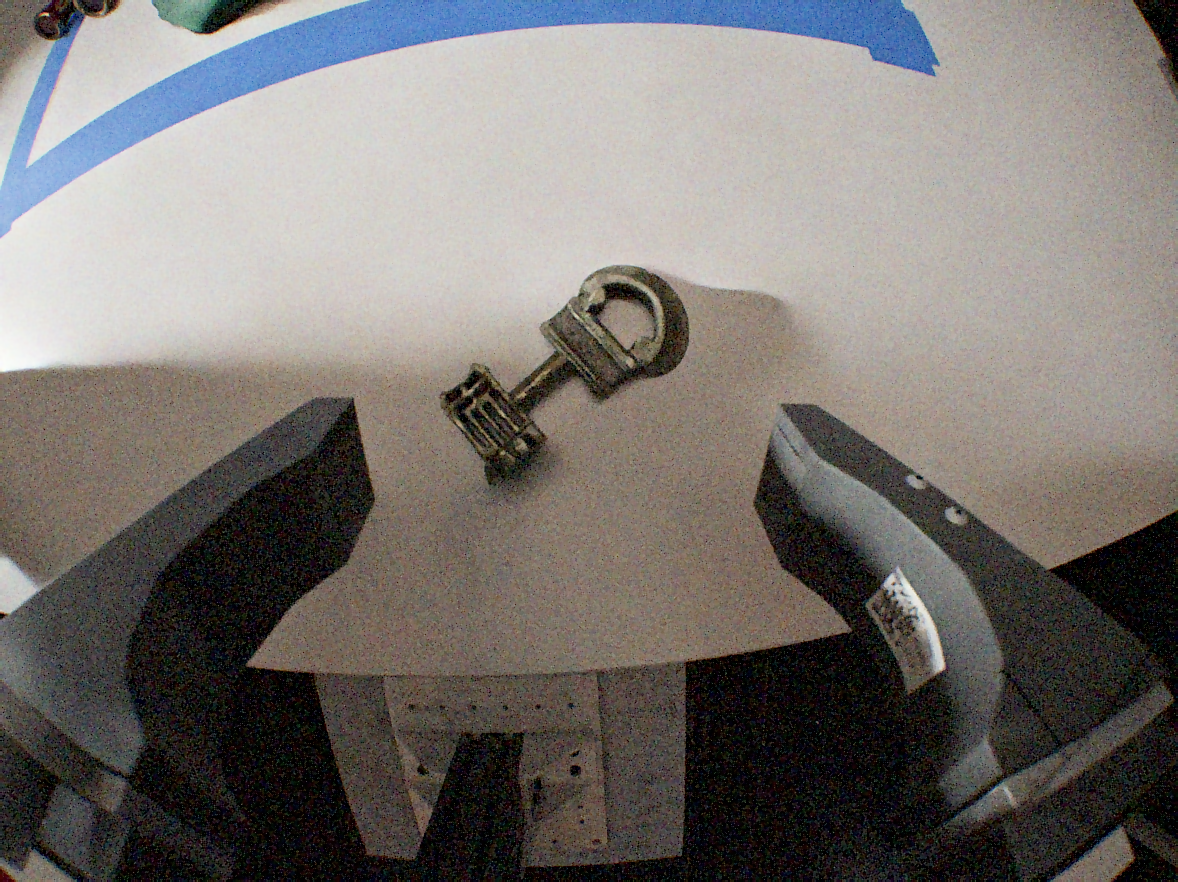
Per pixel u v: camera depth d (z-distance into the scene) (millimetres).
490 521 143
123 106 141
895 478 75
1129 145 146
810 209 144
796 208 144
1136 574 923
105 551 52
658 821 435
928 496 70
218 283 142
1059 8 146
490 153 143
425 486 143
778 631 144
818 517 82
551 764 372
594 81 143
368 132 143
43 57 140
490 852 262
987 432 144
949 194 144
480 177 143
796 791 912
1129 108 146
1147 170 146
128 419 142
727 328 144
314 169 142
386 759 433
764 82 144
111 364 142
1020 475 145
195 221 142
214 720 55
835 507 79
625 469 143
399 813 433
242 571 67
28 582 141
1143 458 146
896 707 914
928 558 61
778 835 912
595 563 143
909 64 144
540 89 143
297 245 142
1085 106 146
